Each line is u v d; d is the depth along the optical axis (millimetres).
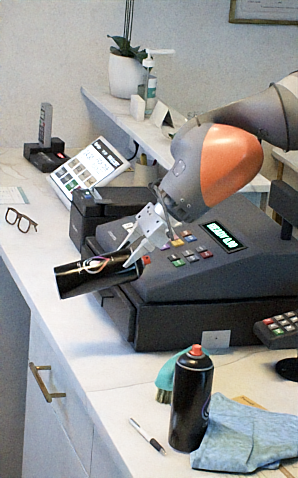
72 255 2920
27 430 2812
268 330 2342
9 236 3010
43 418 2655
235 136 2242
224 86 3953
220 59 3917
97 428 2169
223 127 2264
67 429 2456
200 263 2457
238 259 2441
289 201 2485
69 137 3852
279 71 3993
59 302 2637
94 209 2880
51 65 3755
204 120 2306
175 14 3820
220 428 2074
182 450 2052
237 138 2239
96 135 3877
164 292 2408
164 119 3440
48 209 3237
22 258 2873
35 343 2711
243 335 2483
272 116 2293
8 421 3534
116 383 2287
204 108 3958
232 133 2247
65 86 3791
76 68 3782
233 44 3913
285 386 2335
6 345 3450
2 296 3395
